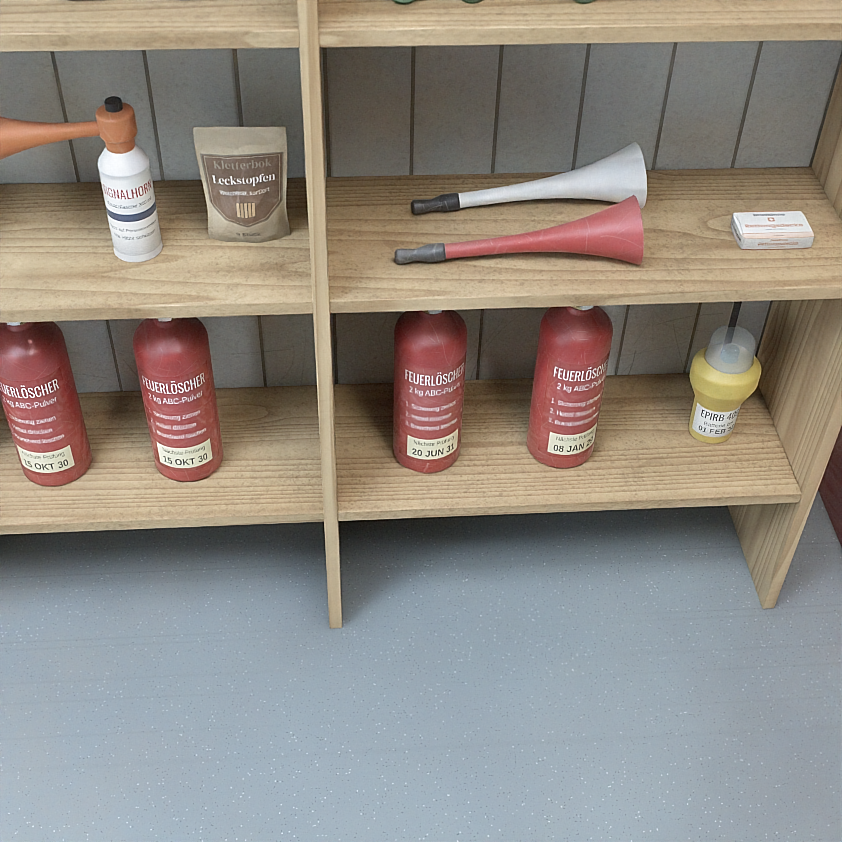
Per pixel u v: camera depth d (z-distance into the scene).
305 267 1.647
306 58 1.351
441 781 1.892
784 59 1.730
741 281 1.645
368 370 2.089
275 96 1.714
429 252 1.637
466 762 1.917
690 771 1.914
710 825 1.849
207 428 1.868
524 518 2.286
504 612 2.128
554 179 1.727
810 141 1.829
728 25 1.363
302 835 1.824
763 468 1.977
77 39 1.319
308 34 1.331
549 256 1.677
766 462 1.987
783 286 1.639
